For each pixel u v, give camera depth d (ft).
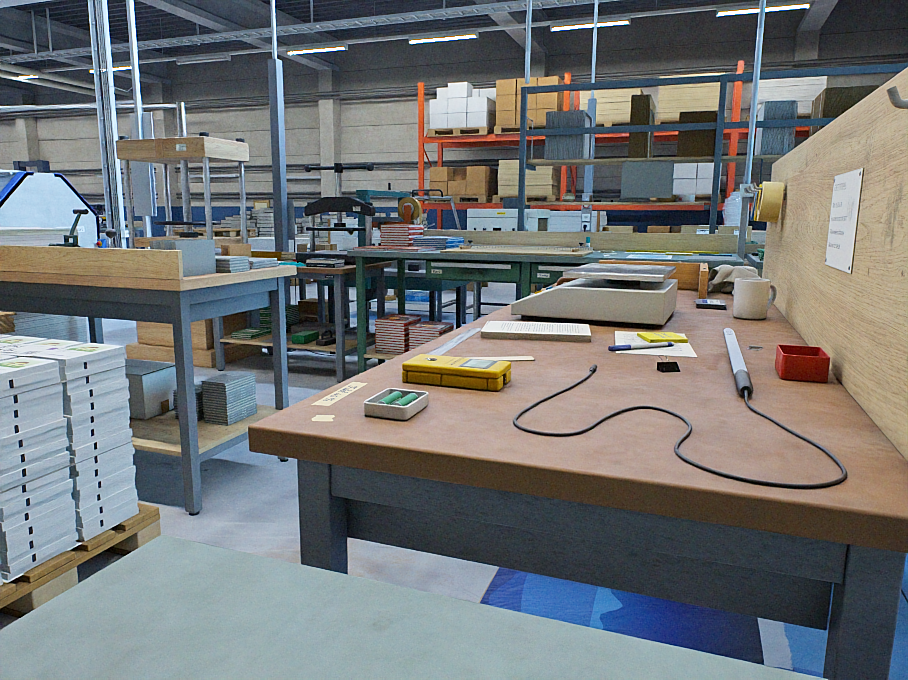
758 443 2.397
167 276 7.553
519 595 5.378
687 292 7.152
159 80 53.549
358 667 1.589
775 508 1.935
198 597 1.874
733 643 4.792
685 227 19.891
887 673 2.026
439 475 2.307
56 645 1.662
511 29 37.738
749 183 13.109
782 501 1.926
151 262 7.600
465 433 2.486
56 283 8.182
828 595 2.190
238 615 1.791
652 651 1.654
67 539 6.410
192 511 8.199
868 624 2.021
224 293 8.454
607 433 2.497
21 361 6.164
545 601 5.296
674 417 2.701
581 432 2.490
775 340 4.401
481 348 4.075
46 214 22.282
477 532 2.609
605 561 2.443
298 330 16.259
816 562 2.059
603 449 2.325
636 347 4.045
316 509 2.679
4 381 5.719
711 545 2.164
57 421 6.217
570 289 4.968
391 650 1.651
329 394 3.012
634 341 4.309
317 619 1.776
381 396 2.835
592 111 22.123
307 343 15.136
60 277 8.140
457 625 1.754
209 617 1.782
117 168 23.414
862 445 2.383
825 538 1.901
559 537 2.491
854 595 2.021
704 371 3.507
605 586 2.460
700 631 4.926
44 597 6.108
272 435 2.531
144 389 9.293
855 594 2.020
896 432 2.354
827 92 12.796
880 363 2.613
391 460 2.365
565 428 2.552
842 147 3.637
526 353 3.936
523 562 2.561
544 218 22.974
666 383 3.250
